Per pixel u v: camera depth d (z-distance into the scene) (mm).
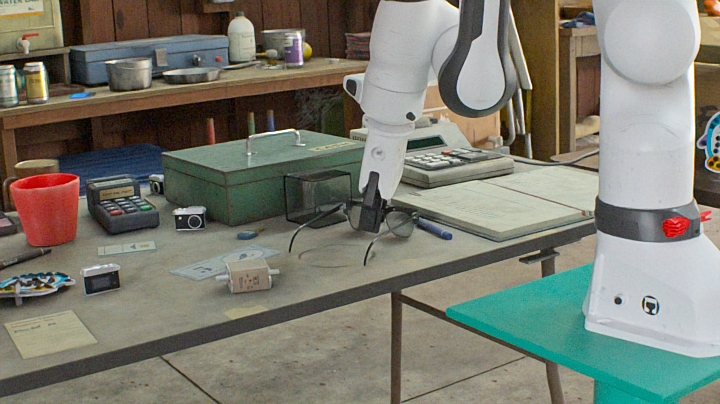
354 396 2535
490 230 1354
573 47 3988
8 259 1316
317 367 2735
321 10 4018
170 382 2665
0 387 928
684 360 955
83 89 2912
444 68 1170
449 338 2906
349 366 2733
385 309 3181
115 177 1608
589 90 5087
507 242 1334
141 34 3567
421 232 1404
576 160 1845
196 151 1637
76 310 1129
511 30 3707
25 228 1412
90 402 2545
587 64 4976
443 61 1191
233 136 3829
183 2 3644
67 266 1309
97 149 3458
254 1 3823
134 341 1025
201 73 2965
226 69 3383
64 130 3414
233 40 3452
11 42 2974
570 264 3557
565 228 1390
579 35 3957
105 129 3508
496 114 3743
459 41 1151
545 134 4030
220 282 1215
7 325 1079
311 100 4018
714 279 989
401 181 1743
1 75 2625
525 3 3980
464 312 1128
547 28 3901
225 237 1424
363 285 1180
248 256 1318
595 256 1065
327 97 3799
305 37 3654
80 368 977
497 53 1155
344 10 4086
